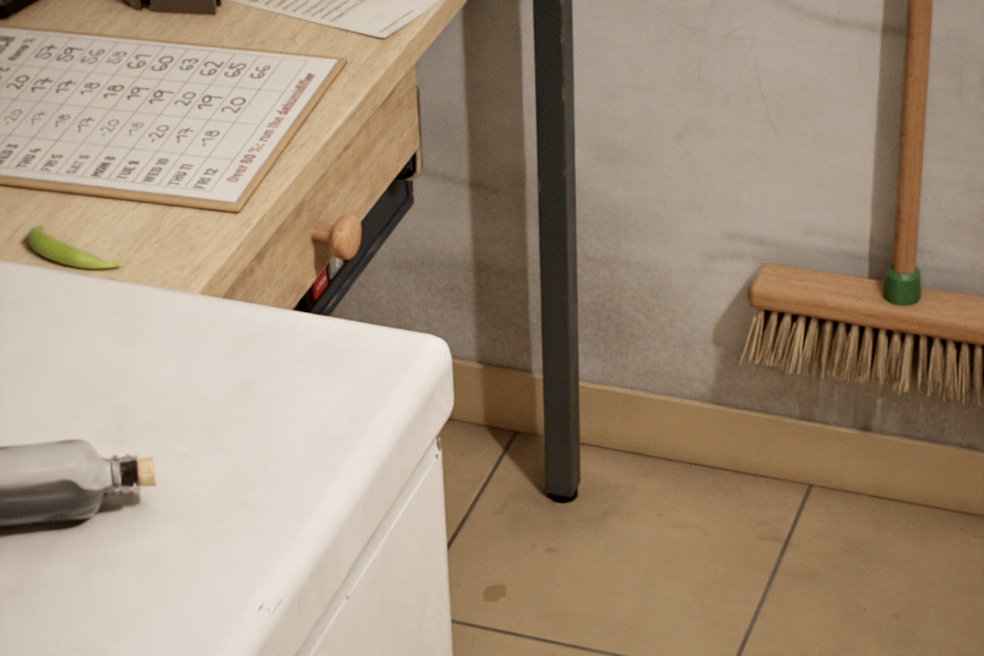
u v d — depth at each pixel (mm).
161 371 1336
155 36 1875
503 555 2556
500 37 2482
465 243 2633
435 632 1424
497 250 2623
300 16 1894
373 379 1324
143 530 1220
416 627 1389
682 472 2666
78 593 1180
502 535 2584
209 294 1588
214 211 1654
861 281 2454
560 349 2518
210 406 1307
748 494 2630
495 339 2688
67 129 1745
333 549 1232
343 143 1763
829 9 2341
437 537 1399
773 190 2469
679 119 2462
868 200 2438
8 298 1402
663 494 2635
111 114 1762
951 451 2554
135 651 1143
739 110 2433
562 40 2324
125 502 1239
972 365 2441
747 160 2461
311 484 1248
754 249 2514
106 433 1289
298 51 1846
